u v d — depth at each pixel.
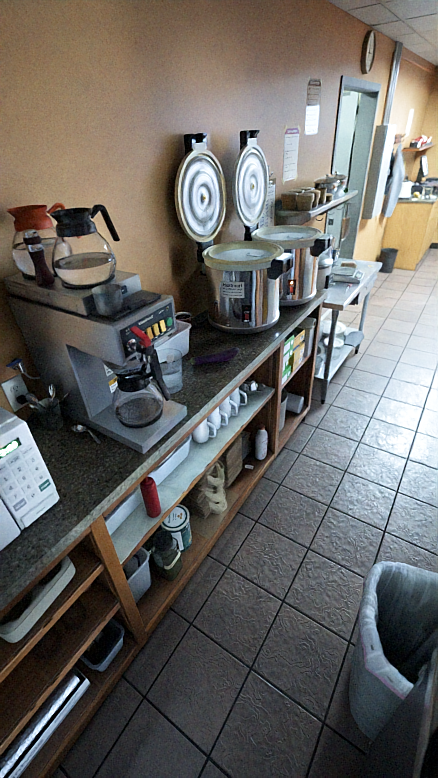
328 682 1.428
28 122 1.017
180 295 1.791
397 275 5.174
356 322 4.013
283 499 2.145
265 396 1.924
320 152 2.688
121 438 1.130
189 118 1.514
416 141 4.845
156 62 1.307
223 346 1.650
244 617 1.635
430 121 5.384
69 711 1.271
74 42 1.058
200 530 1.826
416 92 4.579
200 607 1.680
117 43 1.167
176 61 1.379
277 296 1.679
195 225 1.626
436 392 2.908
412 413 2.715
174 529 1.619
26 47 0.963
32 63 0.985
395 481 2.209
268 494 2.180
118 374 1.115
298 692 1.407
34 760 1.176
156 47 1.290
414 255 5.201
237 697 1.406
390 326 3.892
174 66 1.377
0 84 0.938
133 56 1.226
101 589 1.305
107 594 1.290
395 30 2.961
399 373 3.156
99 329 0.897
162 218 1.545
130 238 1.432
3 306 1.100
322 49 2.283
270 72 1.895
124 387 1.089
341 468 2.315
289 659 1.497
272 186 2.159
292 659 1.496
